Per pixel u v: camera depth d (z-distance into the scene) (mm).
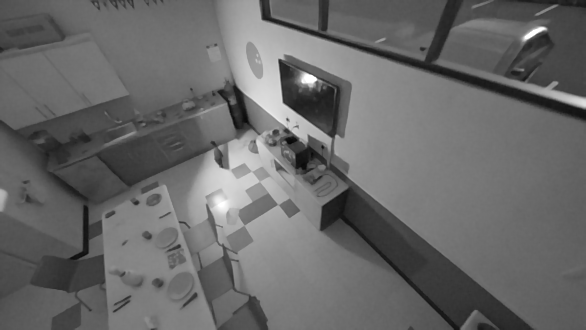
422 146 1487
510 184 1154
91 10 2663
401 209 1963
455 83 1148
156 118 3435
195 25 3368
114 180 3478
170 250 2136
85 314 2458
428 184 1592
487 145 1159
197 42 3519
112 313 1794
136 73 3299
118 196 3661
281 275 2600
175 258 2083
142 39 3104
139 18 2955
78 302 2551
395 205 2006
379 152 1857
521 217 1184
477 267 1574
